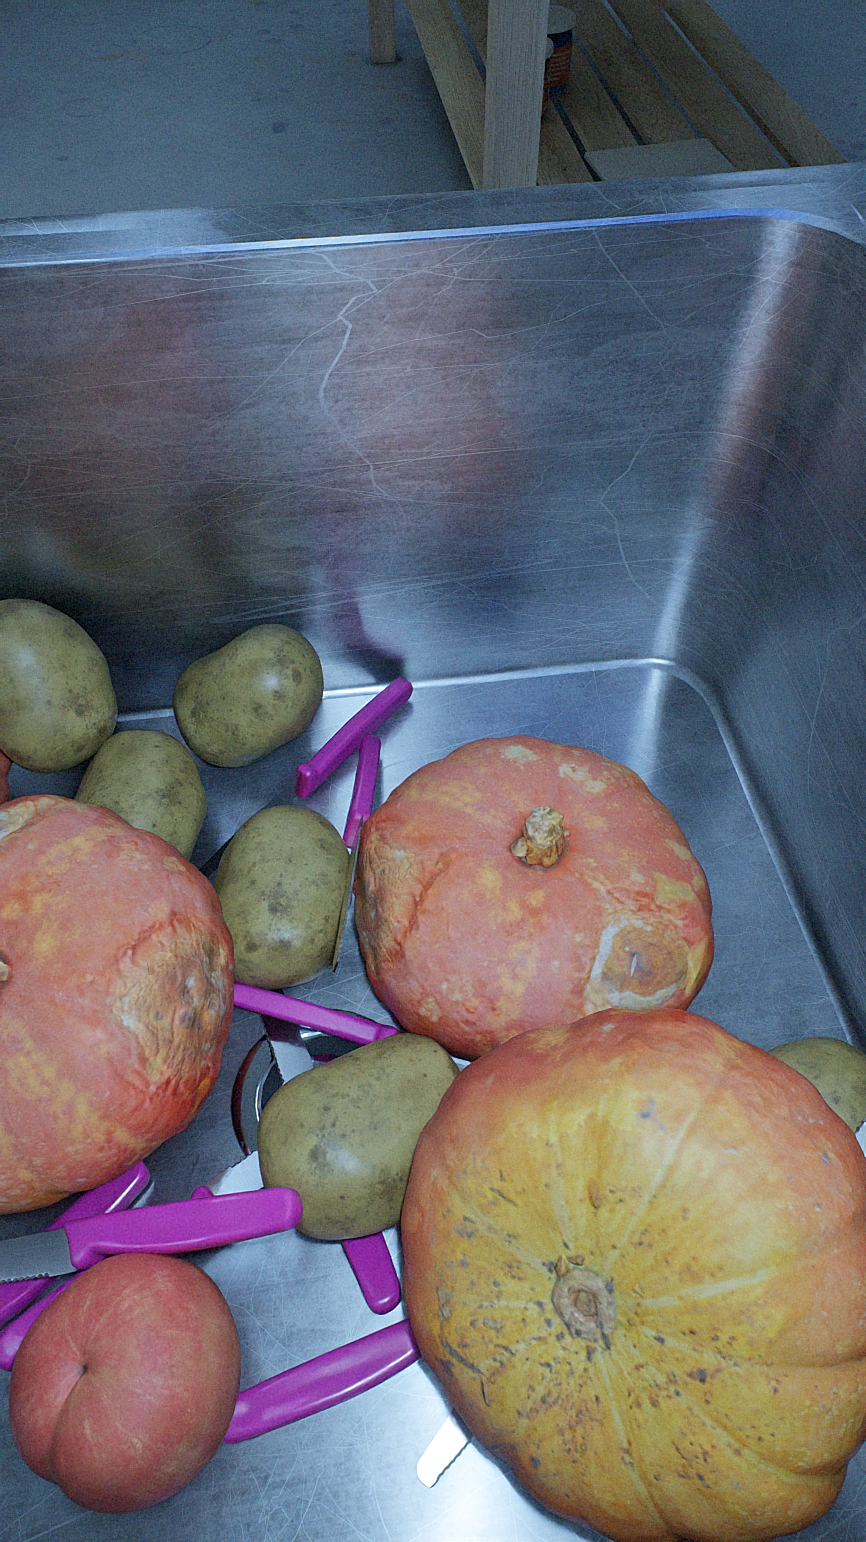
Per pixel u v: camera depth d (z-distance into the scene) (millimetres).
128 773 545
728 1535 328
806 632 538
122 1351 367
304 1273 454
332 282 467
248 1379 430
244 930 499
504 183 1510
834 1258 322
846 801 513
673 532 606
